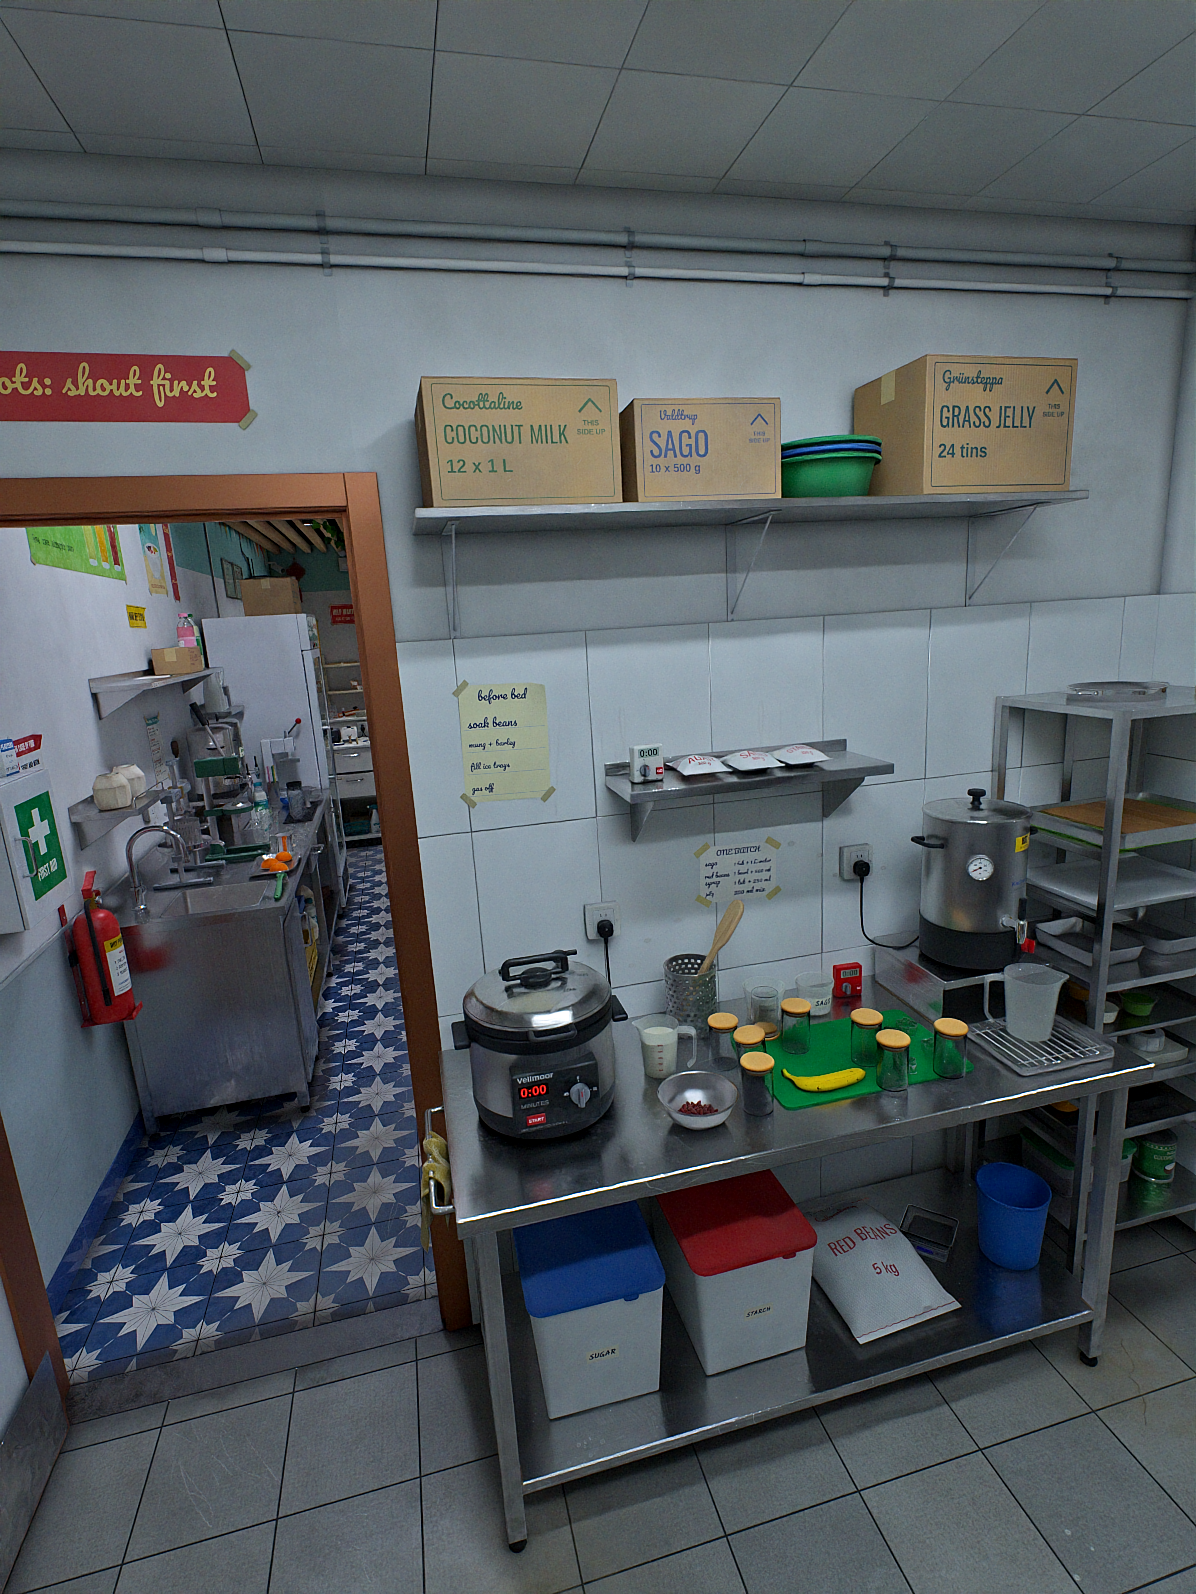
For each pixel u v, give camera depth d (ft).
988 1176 6.985
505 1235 6.994
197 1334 7.173
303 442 5.384
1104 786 7.585
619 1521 5.496
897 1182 7.738
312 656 16.537
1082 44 4.352
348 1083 11.006
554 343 5.638
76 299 4.924
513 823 6.251
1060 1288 6.460
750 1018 6.664
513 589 5.914
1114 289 6.510
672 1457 5.892
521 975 5.448
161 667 12.487
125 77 4.172
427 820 6.082
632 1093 5.741
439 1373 6.662
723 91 4.568
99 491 5.136
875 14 4.037
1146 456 6.990
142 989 9.573
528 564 5.904
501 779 6.151
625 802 6.442
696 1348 6.040
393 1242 8.111
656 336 5.795
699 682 6.388
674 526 6.089
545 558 5.924
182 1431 6.301
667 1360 6.040
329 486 5.453
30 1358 5.902
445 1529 5.510
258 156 4.925
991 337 6.419
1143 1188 7.340
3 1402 5.575
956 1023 5.675
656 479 5.142
